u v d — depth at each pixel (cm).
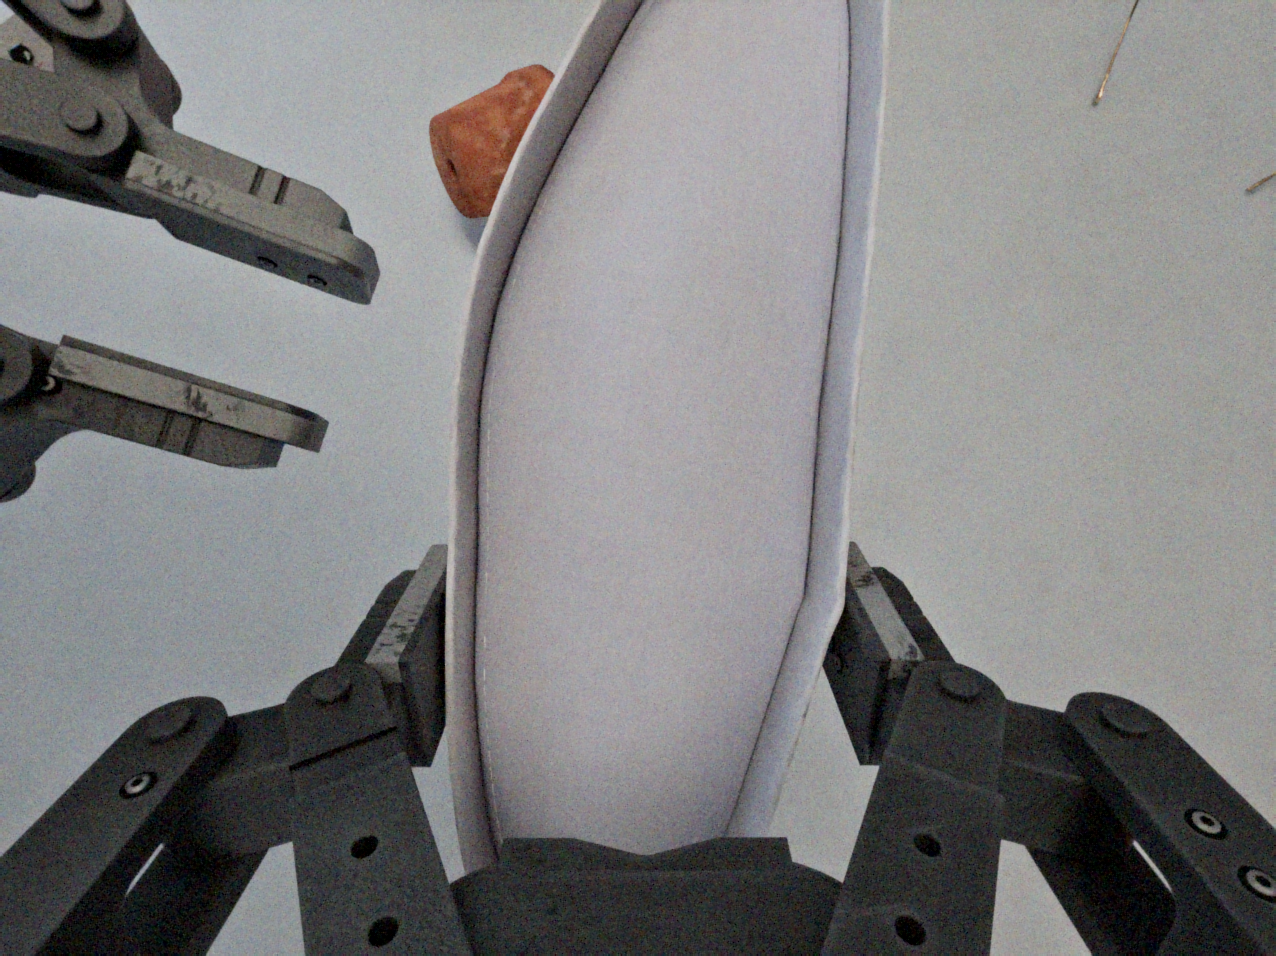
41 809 33.4
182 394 10.6
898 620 10.2
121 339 37.4
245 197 10.9
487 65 39.2
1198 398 34.0
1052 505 33.5
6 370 9.8
